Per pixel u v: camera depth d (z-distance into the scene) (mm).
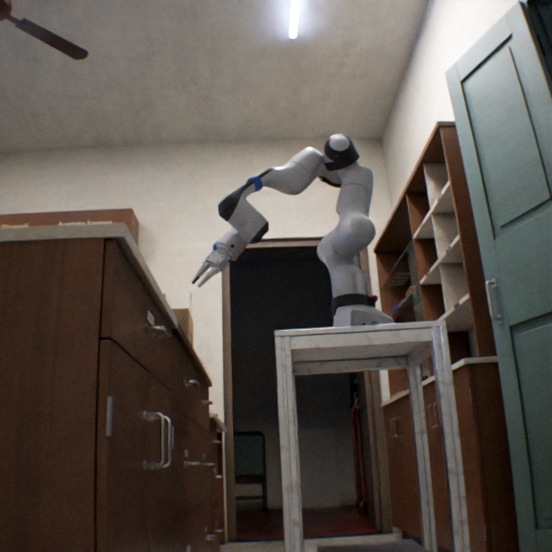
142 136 4484
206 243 4310
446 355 1465
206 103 4119
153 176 4498
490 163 2143
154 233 4329
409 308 3459
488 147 2159
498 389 2101
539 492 1758
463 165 2433
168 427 1178
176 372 1586
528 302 1900
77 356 863
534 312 1869
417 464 1758
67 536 770
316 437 6495
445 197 2560
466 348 2828
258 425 6596
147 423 1132
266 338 6957
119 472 876
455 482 1361
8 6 2467
